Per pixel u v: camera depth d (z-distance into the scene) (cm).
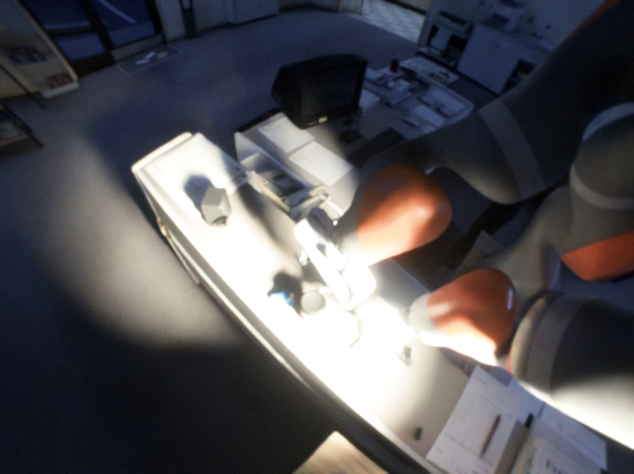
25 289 172.7
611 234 38.7
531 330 26.9
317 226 55.4
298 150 159.0
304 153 157.8
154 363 162.9
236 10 396.5
